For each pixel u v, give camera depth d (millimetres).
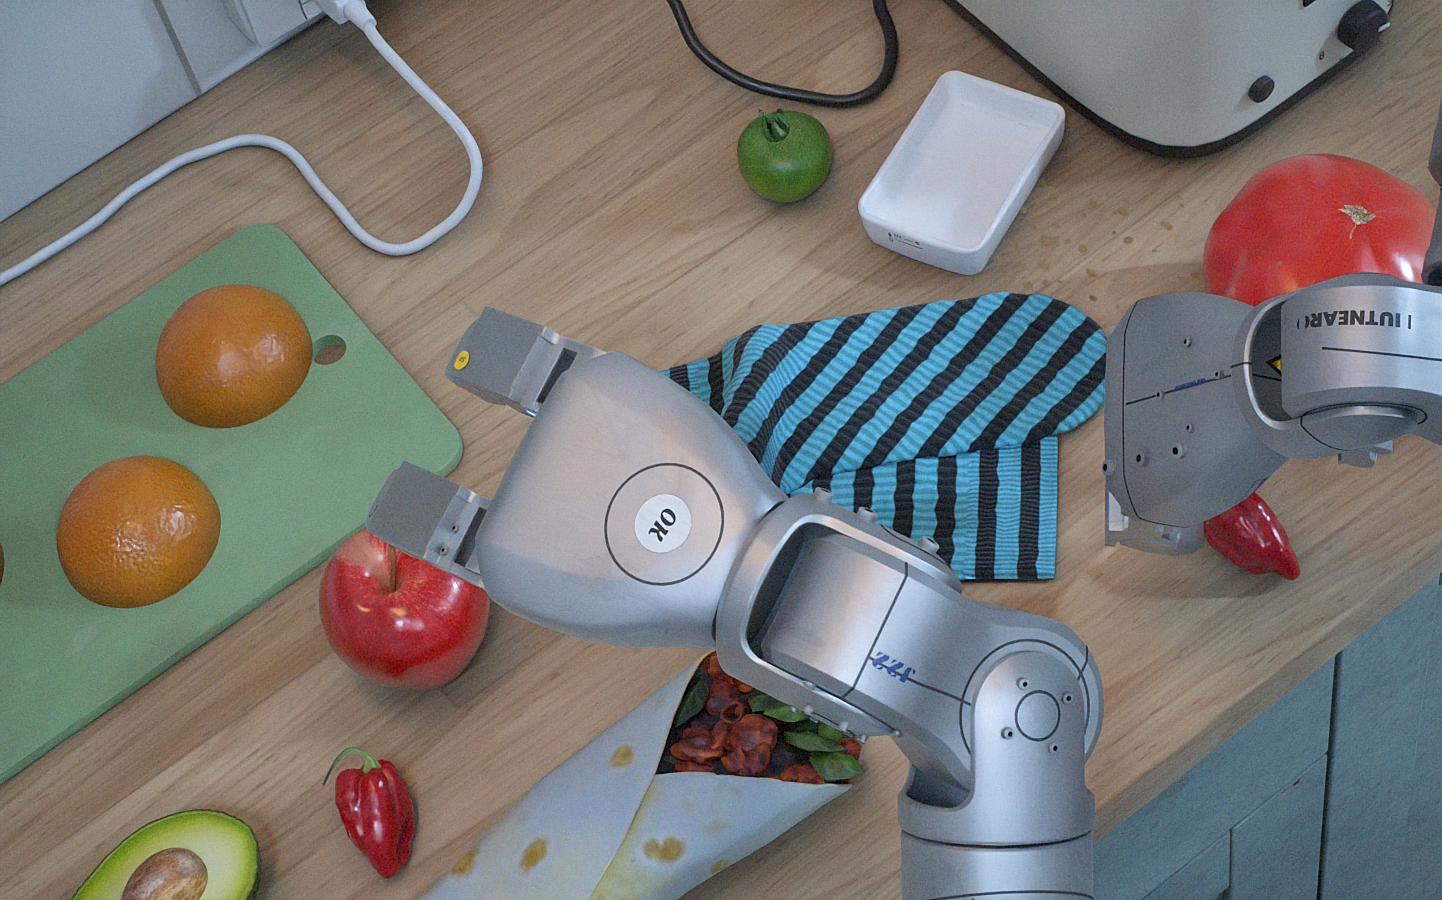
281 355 1275
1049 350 1239
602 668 1187
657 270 1305
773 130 1280
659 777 1106
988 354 1244
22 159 1364
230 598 1227
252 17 1355
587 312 1297
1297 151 1288
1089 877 820
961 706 801
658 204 1327
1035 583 1179
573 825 1097
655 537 816
